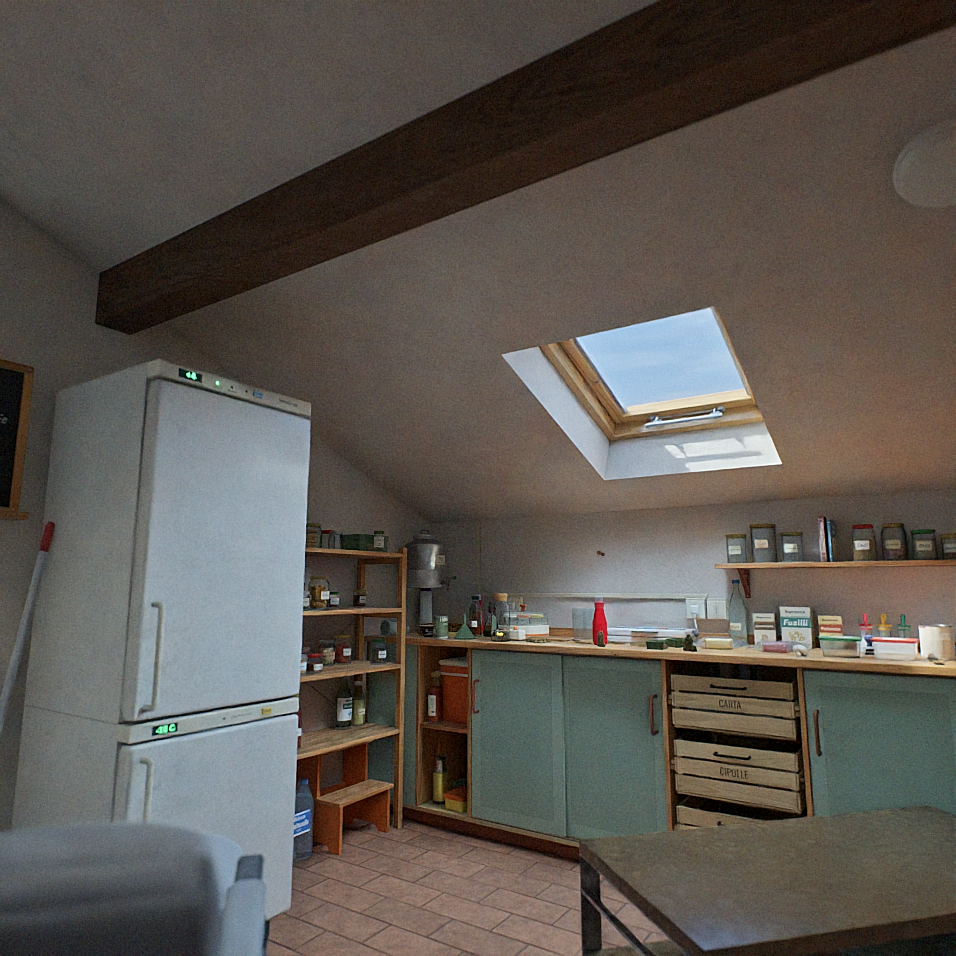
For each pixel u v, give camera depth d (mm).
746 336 2182
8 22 1722
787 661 2444
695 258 1945
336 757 3356
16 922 574
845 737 2340
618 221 1885
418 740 3332
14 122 2009
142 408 2034
